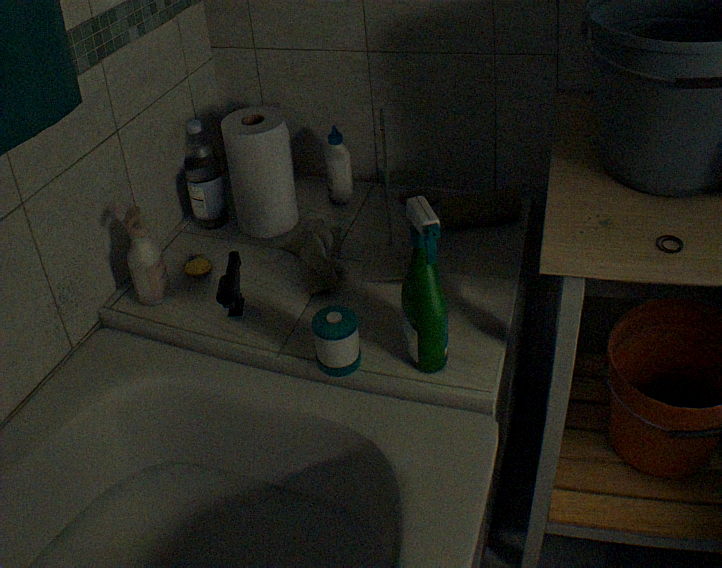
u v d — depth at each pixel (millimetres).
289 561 910
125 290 1157
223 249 1249
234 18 1438
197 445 968
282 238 1260
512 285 1023
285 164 1255
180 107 1372
